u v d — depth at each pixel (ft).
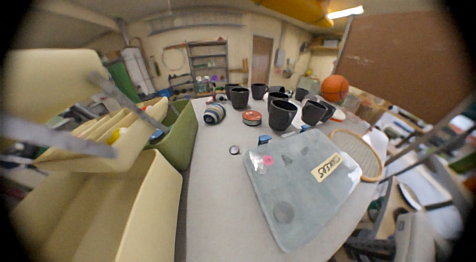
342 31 3.820
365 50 0.831
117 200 0.256
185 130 0.608
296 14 3.035
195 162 0.625
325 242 0.206
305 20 3.391
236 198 0.446
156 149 0.319
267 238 0.280
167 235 0.184
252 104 1.452
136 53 3.966
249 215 0.374
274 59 8.618
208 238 0.279
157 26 3.841
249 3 3.800
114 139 0.185
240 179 0.538
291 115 0.685
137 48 3.890
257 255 0.224
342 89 1.328
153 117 0.333
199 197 0.438
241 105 1.233
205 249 0.238
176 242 0.238
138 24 3.053
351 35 0.941
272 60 8.634
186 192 0.451
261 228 0.320
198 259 0.199
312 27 5.294
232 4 3.944
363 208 0.253
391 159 0.712
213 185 0.502
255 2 2.764
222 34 5.980
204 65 6.873
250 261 0.205
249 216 0.370
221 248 0.248
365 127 1.040
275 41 7.118
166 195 0.272
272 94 1.157
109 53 2.812
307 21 3.440
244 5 4.064
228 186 0.502
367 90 1.117
